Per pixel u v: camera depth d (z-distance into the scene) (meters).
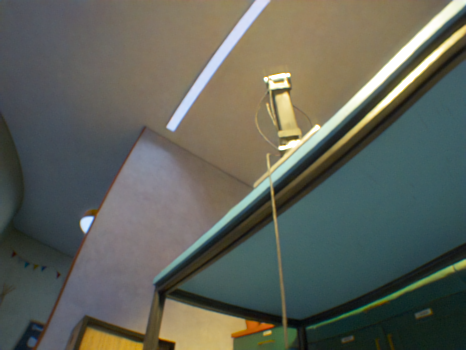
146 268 1.775
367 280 0.873
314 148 0.469
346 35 2.018
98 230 1.712
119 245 1.751
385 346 0.856
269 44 2.146
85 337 0.718
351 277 0.847
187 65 2.310
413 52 0.326
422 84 0.328
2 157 2.793
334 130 0.440
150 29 2.063
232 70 2.335
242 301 1.005
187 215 2.376
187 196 2.536
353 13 1.870
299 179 0.474
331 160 0.434
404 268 0.820
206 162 3.107
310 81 2.367
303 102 2.528
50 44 2.090
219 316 1.878
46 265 4.683
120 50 2.190
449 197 0.549
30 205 3.957
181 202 2.433
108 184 3.457
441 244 0.711
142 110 2.652
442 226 0.638
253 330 1.576
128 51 2.201
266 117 2.672
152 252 1.895
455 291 0.749
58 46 2.112
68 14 1.907
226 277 0.846
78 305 1.294
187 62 2.289
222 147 2.961
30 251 4.607
